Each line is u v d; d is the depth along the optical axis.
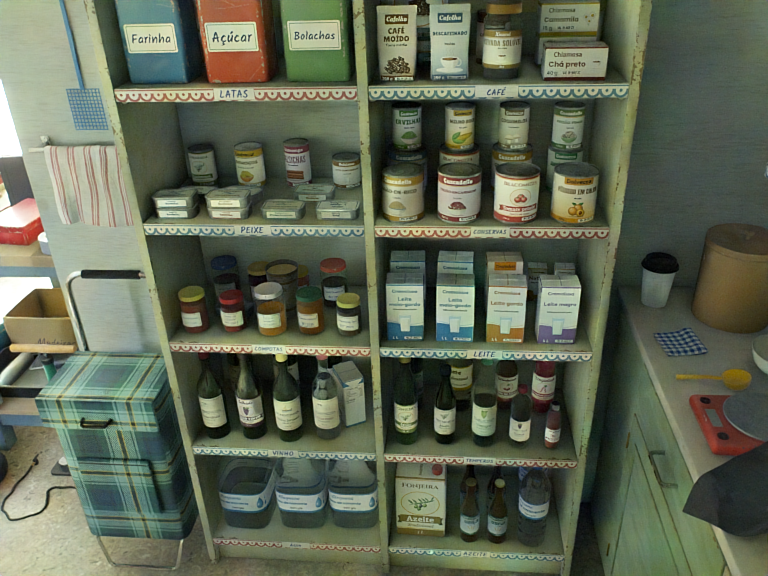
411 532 2.137
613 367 2.069
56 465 2.622
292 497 2.105
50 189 1.988
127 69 1.552
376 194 1.637
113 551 2.271
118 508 2.075
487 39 1.410
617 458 2.001
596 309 1.676
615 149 1.505
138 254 2.068
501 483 2.015
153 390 1.899
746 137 1.747
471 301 1.701
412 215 1.592
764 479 1.288
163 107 1.750
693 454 1.353
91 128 1.887
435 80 1.461
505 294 1.685
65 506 2.452
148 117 1.664
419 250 1.981
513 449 1.926
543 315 1.704
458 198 1.555
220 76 1.493
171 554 2.254
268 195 1.782
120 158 1.563
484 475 2.362
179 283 1.871
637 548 1.708
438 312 1.728
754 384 1.542
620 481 1.962
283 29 1.436
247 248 2.026
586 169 1.556
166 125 1.770
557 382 2.163
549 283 1.677
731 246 1.663
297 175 1.799
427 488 2.039
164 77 1.504
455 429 2.007
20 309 2.982
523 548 2.088
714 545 1.218
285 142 1.795
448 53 1.428
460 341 1.762
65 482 2.557
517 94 1.419
